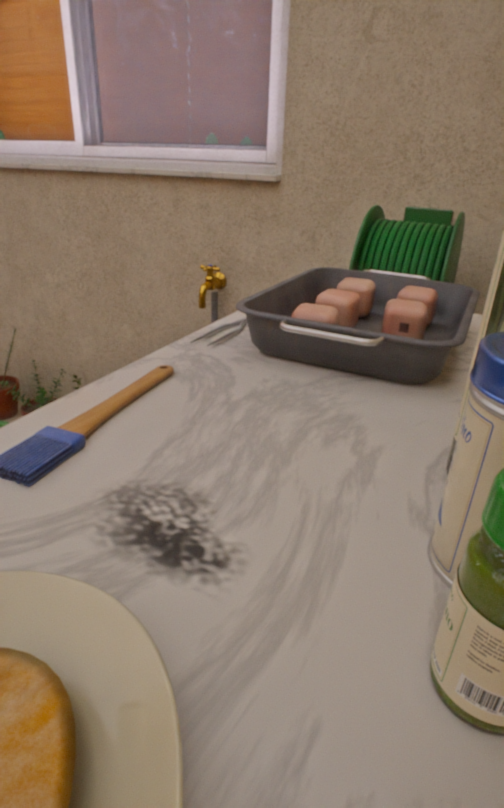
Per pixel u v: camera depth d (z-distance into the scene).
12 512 0.293
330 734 0.185
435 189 1.221
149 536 0.278
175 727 0.158
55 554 0.264
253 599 0.242
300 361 0.524
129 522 0.290
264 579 0.254
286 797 0.166
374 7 1.127
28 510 0.295
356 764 0.176
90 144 1.692
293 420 0.412
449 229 1.041
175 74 1.445
